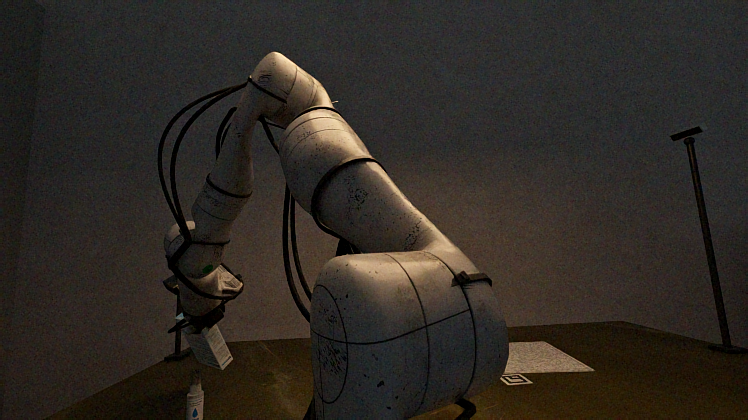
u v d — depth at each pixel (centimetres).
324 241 183.4
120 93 193.3
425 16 204.2
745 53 204.9
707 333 180.3
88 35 198.1
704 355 93.4
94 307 176.1
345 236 29.3
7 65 177.4
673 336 114.0
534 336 122.6
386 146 191.9
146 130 190.5
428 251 20.6
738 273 185.3
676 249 186.6
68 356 172.4
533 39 203.4
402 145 192.2
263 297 178.5
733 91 201.1
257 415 69.2
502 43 202.6
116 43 197.7
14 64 181.0
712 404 64.9
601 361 92.3
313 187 28.6
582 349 104.1
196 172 187.5
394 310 14.7
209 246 52.5
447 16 204.5
